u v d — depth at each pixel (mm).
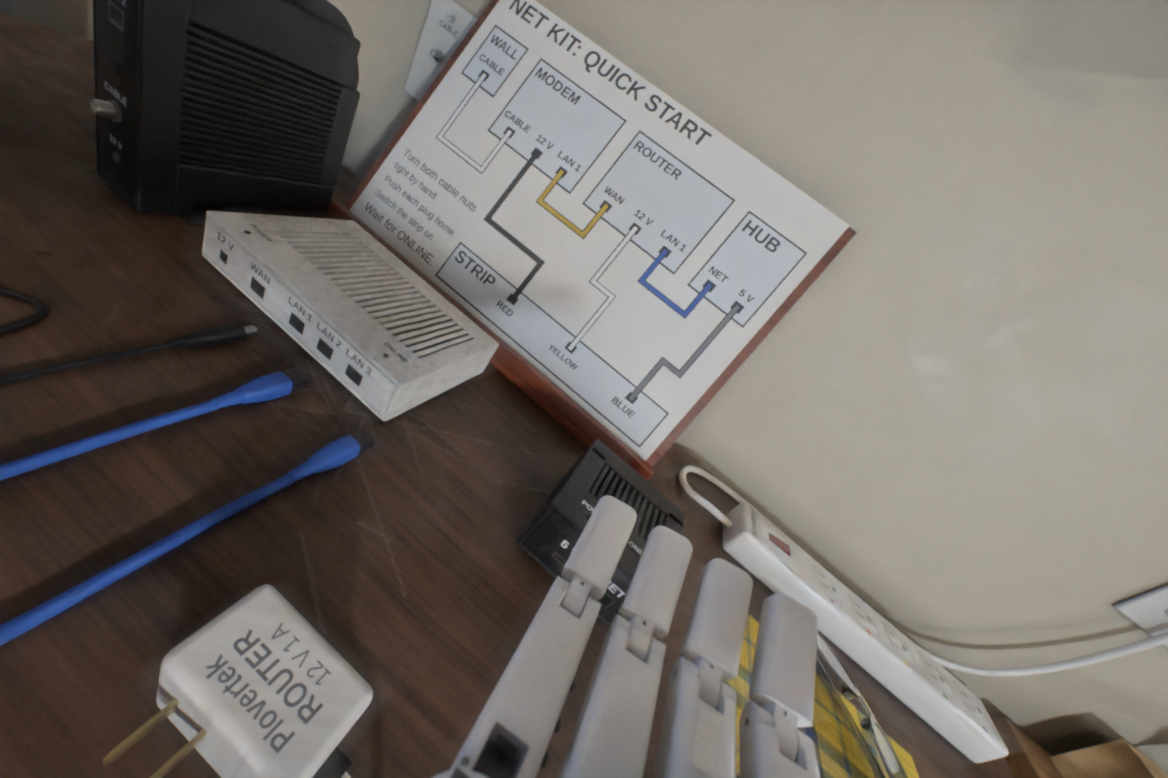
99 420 183
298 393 251
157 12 229
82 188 277
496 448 313
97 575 144
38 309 201
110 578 145
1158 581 377
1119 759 396
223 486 191
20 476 155
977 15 315
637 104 388
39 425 170
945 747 347
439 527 237
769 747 92
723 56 382
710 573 122
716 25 377
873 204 373
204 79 269
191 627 151
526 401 383
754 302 373
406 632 188
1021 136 325
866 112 356
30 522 148
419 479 254
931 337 386
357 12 507
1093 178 317
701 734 89
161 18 232
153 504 172
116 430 177
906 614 474
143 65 239
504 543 254
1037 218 336
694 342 381
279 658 129
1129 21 289
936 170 350
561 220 399
